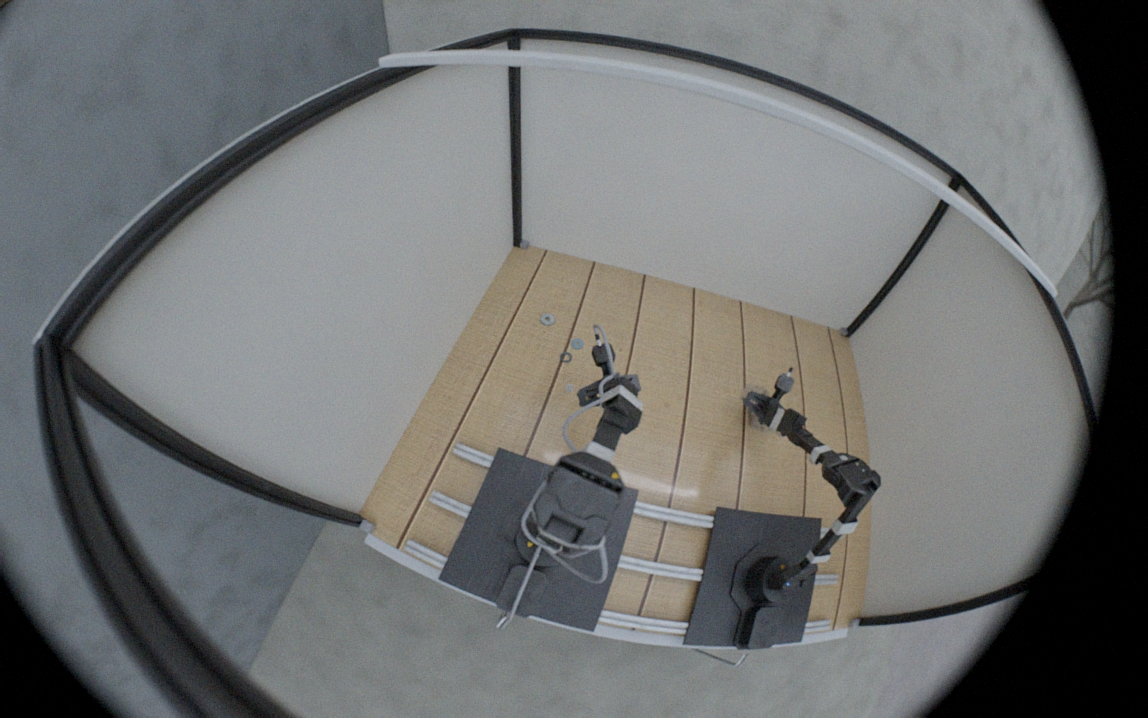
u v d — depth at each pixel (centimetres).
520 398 97.7
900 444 57.7
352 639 93.5
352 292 58.3
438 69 61.8
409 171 64.8
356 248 56.5
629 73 36.9
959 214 47.2
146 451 50.8
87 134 27.9
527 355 107.8
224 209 30.9
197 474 67.6
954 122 42.5
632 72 36.7
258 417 41.2
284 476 47.2
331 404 58.2
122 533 5.8
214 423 33.2
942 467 36.4
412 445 87.3
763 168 84.6
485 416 93.8
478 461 82.0
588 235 128.9
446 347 104.9
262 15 57.5
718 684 69.4
